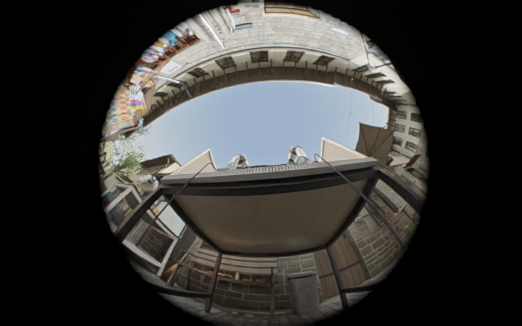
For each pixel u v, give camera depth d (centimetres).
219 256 79.9
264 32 128.8
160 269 54.0
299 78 349.5
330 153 86.9
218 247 82.4
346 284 55.8
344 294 25.7
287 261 112.9
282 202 44.8
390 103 323.4
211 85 373.2
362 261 72.8
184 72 226.0
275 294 67.8
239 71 360.1
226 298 59.3
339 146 68.9
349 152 59.5
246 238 65.1
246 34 131.6
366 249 84.3
